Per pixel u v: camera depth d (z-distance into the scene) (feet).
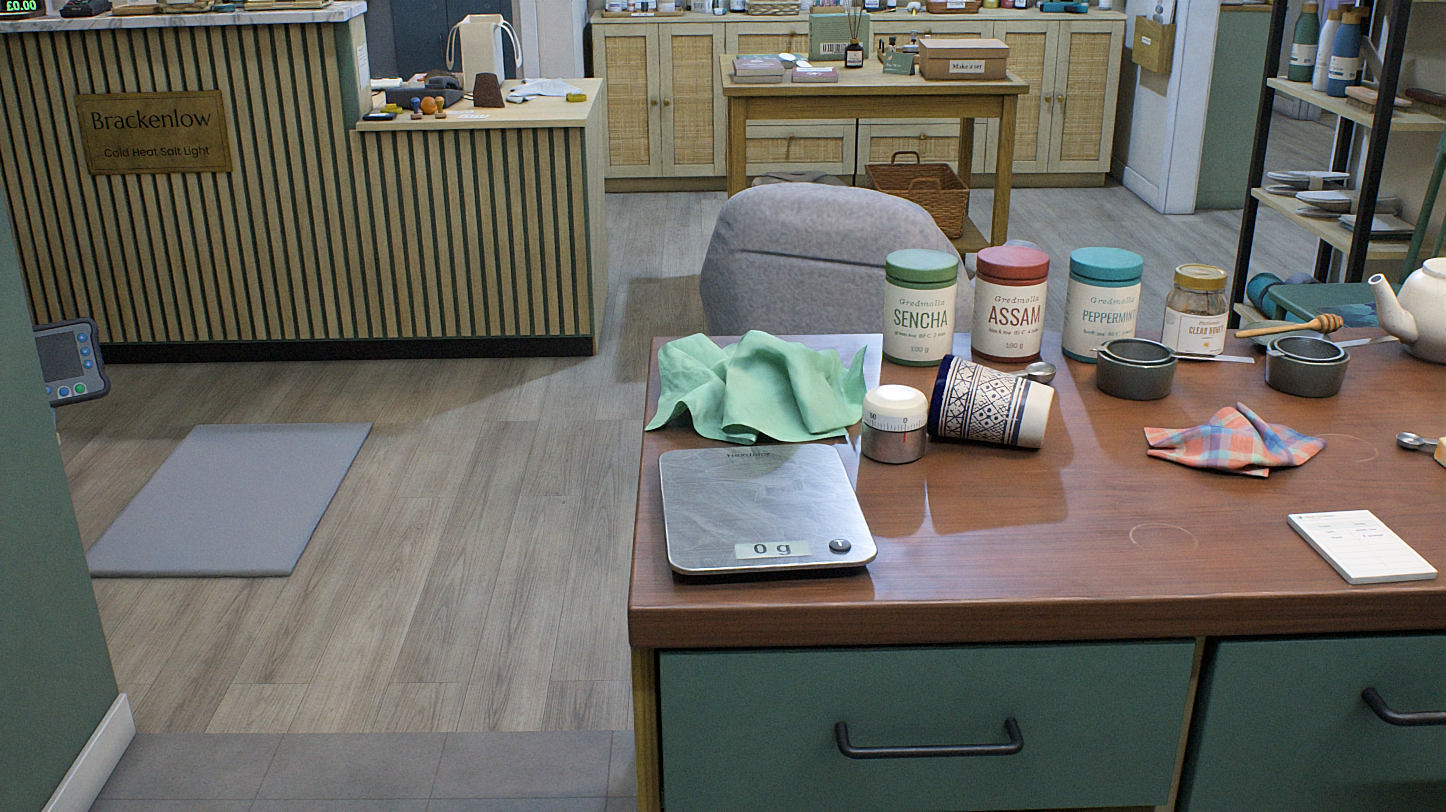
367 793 6.987
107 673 7.214
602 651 8.244
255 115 11.975
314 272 12.600
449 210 12.433
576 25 17.601
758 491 3.657
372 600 8.831
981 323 4.712
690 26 18.357
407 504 10.146
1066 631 3.254
